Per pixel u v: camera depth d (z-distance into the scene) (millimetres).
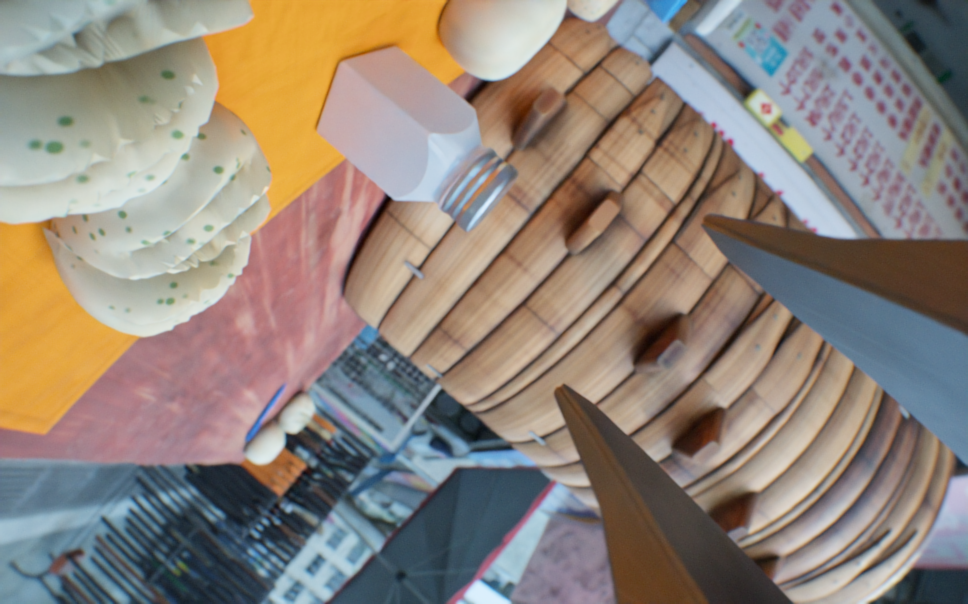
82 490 1840
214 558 1939
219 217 122
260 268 300
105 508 2270
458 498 5531
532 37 242
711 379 416
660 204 411
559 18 252
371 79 198
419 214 423
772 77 1162
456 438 6096
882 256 55
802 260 66
